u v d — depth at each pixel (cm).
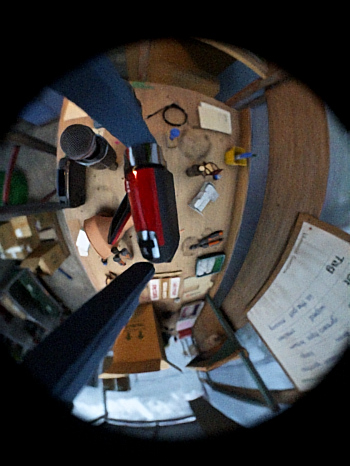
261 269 38.7
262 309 34.4
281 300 26.4
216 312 62.7
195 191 39.7
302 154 13.9
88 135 8.0
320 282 13.4
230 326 56.0
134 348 35.7
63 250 98.2
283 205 26.7
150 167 6.7
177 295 65.4
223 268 60.1
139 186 7.0
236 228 48.0
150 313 56.0
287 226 26.4
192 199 40.9
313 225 16.5
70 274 124.5
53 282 117.9
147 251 8.9
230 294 59.5
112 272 45.5
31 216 46.2
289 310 22.0
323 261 13.4
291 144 15.8
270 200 31.7
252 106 21.4
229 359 34.3
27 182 47.7
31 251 60.7
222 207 46.3
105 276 45.3
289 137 15.1
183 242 48.9
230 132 29.3
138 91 15.0
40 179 57.1
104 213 30.8
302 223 20.2
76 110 11.5
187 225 45.6
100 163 14.8
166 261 10.5
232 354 33.9
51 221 75.7
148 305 61.2
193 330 110.6
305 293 17.7
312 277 16.3
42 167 52.2
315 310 12.5
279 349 19.3
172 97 19.0
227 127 27.5
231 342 42.6
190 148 31.2
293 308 20.6
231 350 38.0
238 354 35.6
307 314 14.8
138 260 46.6
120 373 18.9
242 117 25.1
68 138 6.1
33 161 41.4
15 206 16.8
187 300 74.5
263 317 32.9
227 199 45.1
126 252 34.0
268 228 34.7
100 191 29.8
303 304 17.4
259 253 40.0
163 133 26.4
